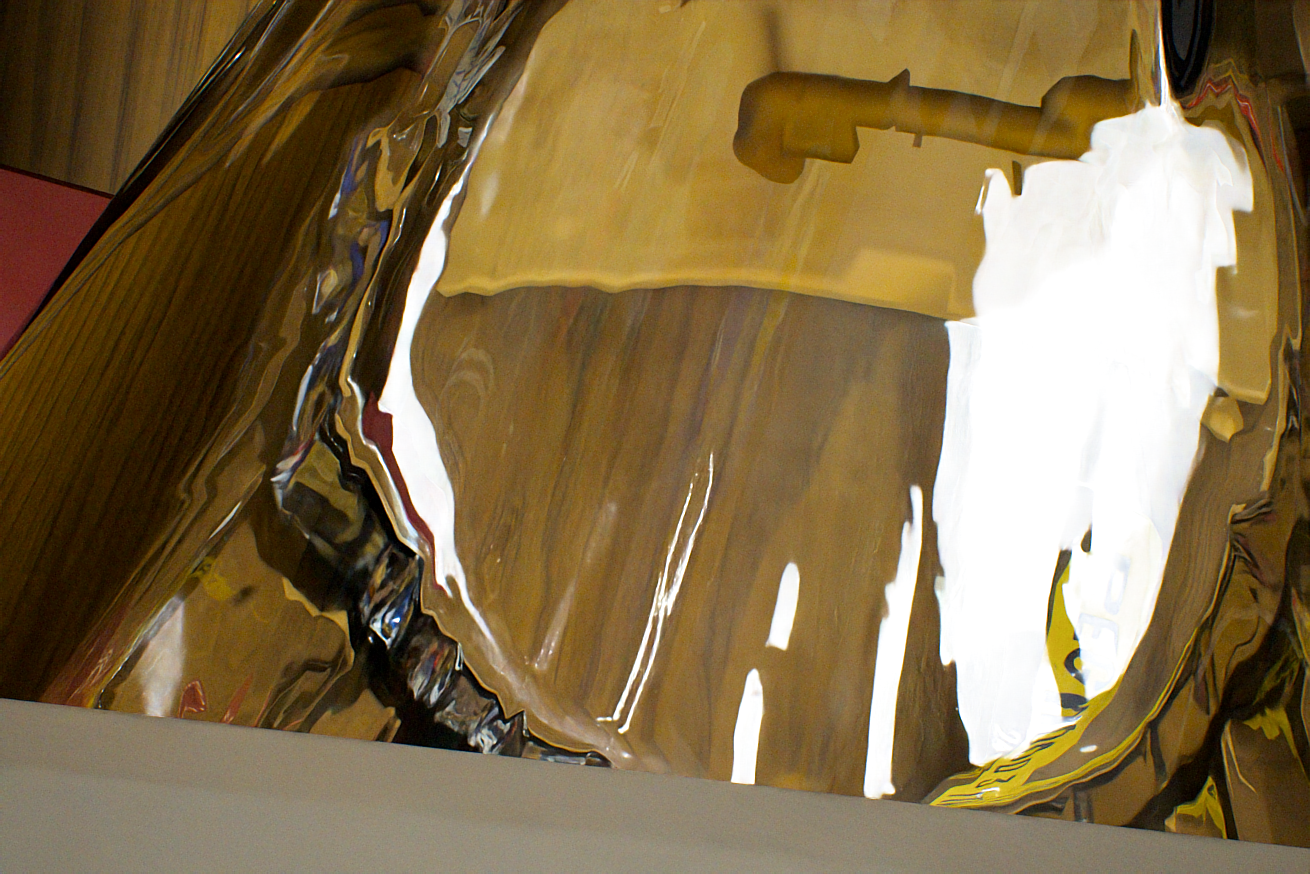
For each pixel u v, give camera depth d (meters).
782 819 0.060
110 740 0.059
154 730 0.061
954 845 0.059
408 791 0.058
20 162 0.613
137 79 0.602
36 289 0.532
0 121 0.616
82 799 0.056
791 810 0.060
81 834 0.054
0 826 0.054
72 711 0.061
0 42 0.616
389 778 0.059
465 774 0.060
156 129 0.600
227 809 0.056
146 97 0.601
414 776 0.059
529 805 0.058
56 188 0.531
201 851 0.054
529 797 0.059
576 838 0.057
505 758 0.062
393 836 0.056
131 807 0.056
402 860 0.055
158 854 0.054
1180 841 0.062
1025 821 0.062
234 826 0.055
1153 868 0.059
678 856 0.056
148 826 0.055
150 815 0.055
